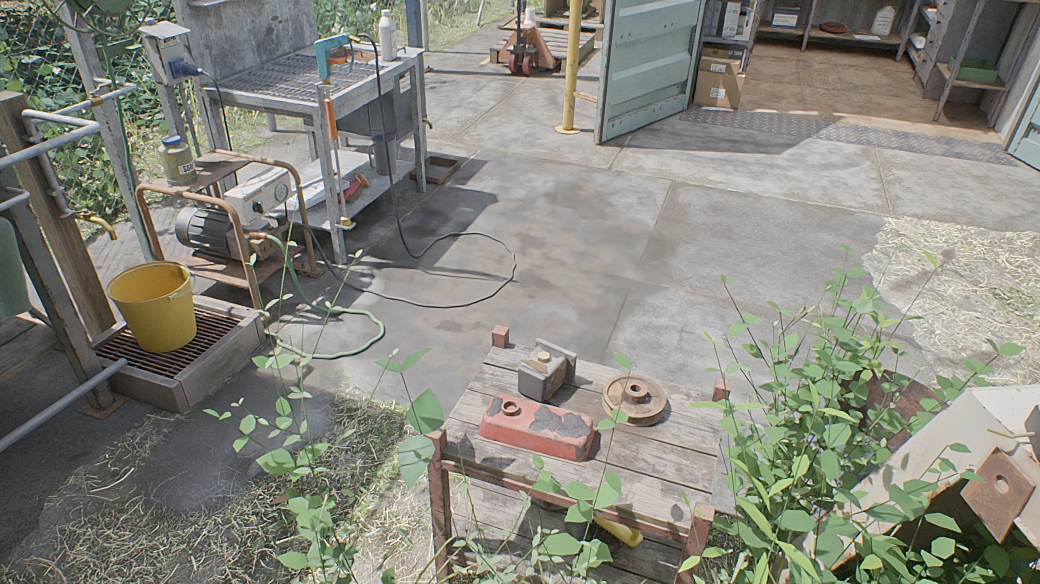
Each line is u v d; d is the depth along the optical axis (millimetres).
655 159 4432
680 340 2796
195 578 1847
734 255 3399
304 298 2783
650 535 1804
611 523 1790
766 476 1420
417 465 1383
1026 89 4665
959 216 3839
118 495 2071
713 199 3943
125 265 3171
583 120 5032
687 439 1591
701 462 1532
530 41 5976
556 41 6492
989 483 1061
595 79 5938
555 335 2799
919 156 4599
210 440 2261
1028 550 1332
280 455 1375
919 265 3367
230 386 2486
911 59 6803
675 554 1757
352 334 2772
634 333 2828
